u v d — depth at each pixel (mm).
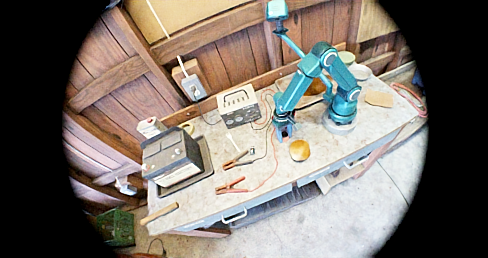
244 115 806
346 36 1019
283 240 1213
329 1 810
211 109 989
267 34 821
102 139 924
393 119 652
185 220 637
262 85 976
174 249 1359
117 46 670
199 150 810
